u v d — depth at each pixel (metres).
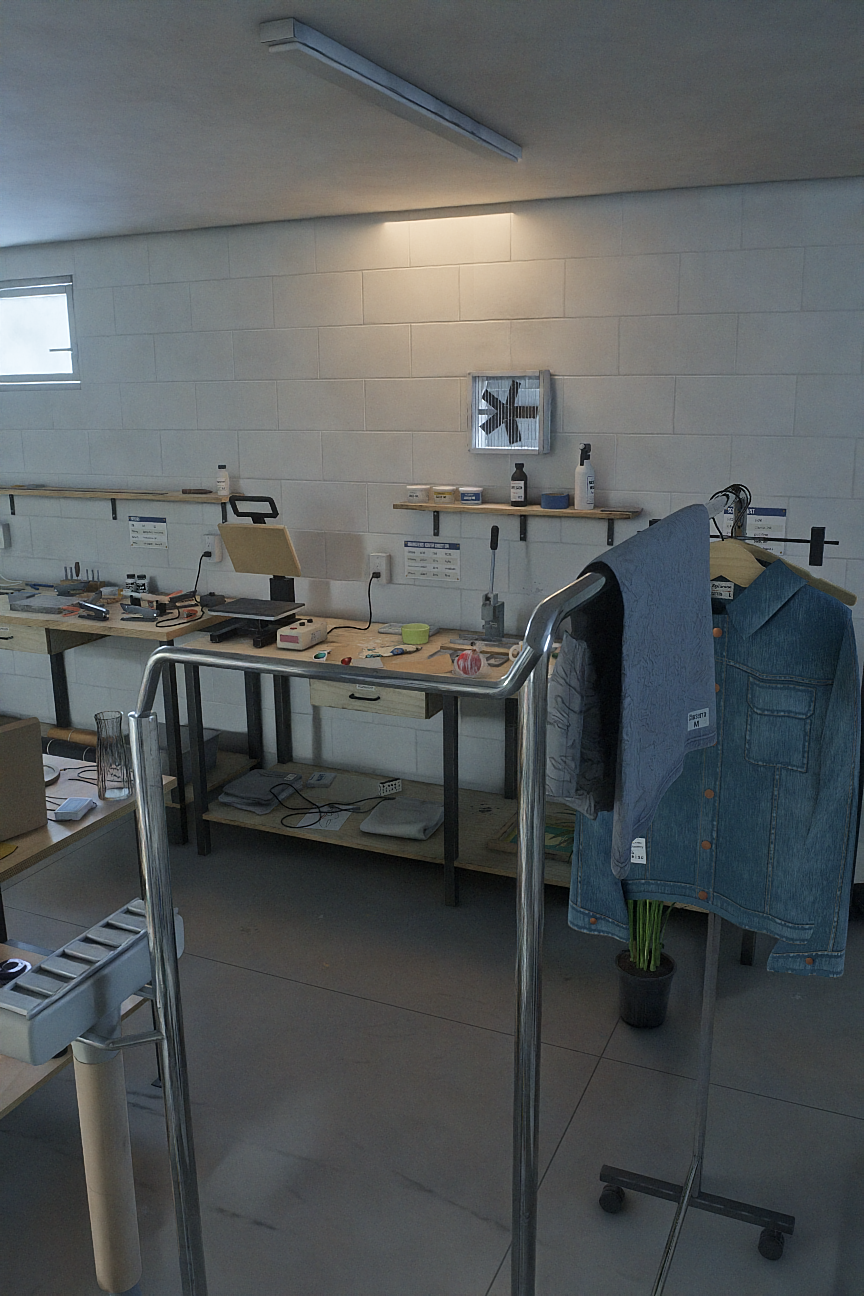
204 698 4.849
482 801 4.242
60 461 4.880
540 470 3.945
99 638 4.611
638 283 3.645
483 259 3.849
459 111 2.484
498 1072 2.852
